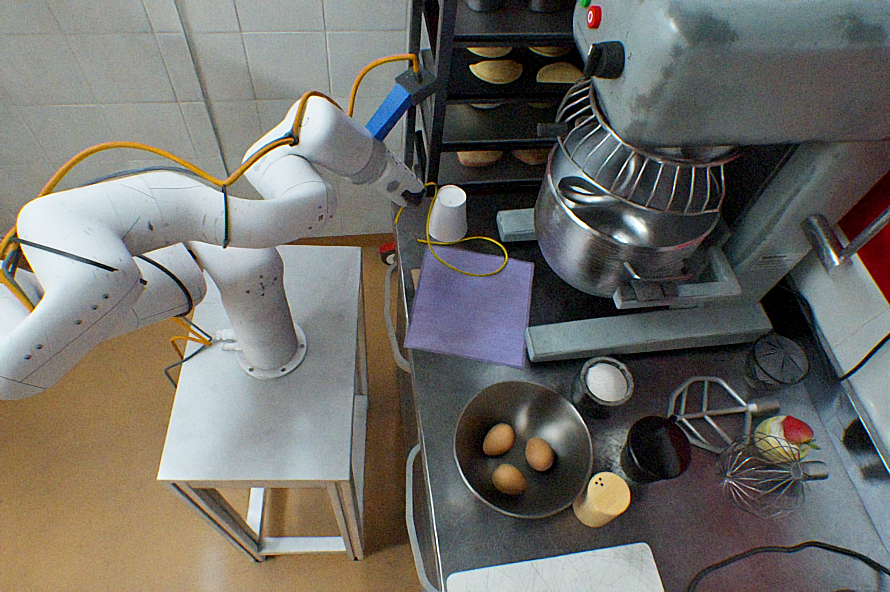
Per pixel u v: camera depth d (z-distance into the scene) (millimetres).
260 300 846
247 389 1017
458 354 1013
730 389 1005
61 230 565
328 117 712
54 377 603
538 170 1425
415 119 1597
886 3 576
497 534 861
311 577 1583
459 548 846
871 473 913
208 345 1042
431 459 912
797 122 647
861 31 568
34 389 595
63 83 1463
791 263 940
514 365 1011
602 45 611
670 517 896
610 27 639
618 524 884
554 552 854
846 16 565
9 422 1732
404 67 1568
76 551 1565
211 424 978
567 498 837
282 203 684
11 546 1558
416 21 1354
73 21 1338
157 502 1650
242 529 1348
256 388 1019
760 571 865
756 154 846
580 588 817
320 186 720
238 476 937
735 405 1009
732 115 624
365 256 2171
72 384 1811
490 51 1236
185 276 748
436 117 1144
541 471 915
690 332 1009
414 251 1125
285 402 1010
